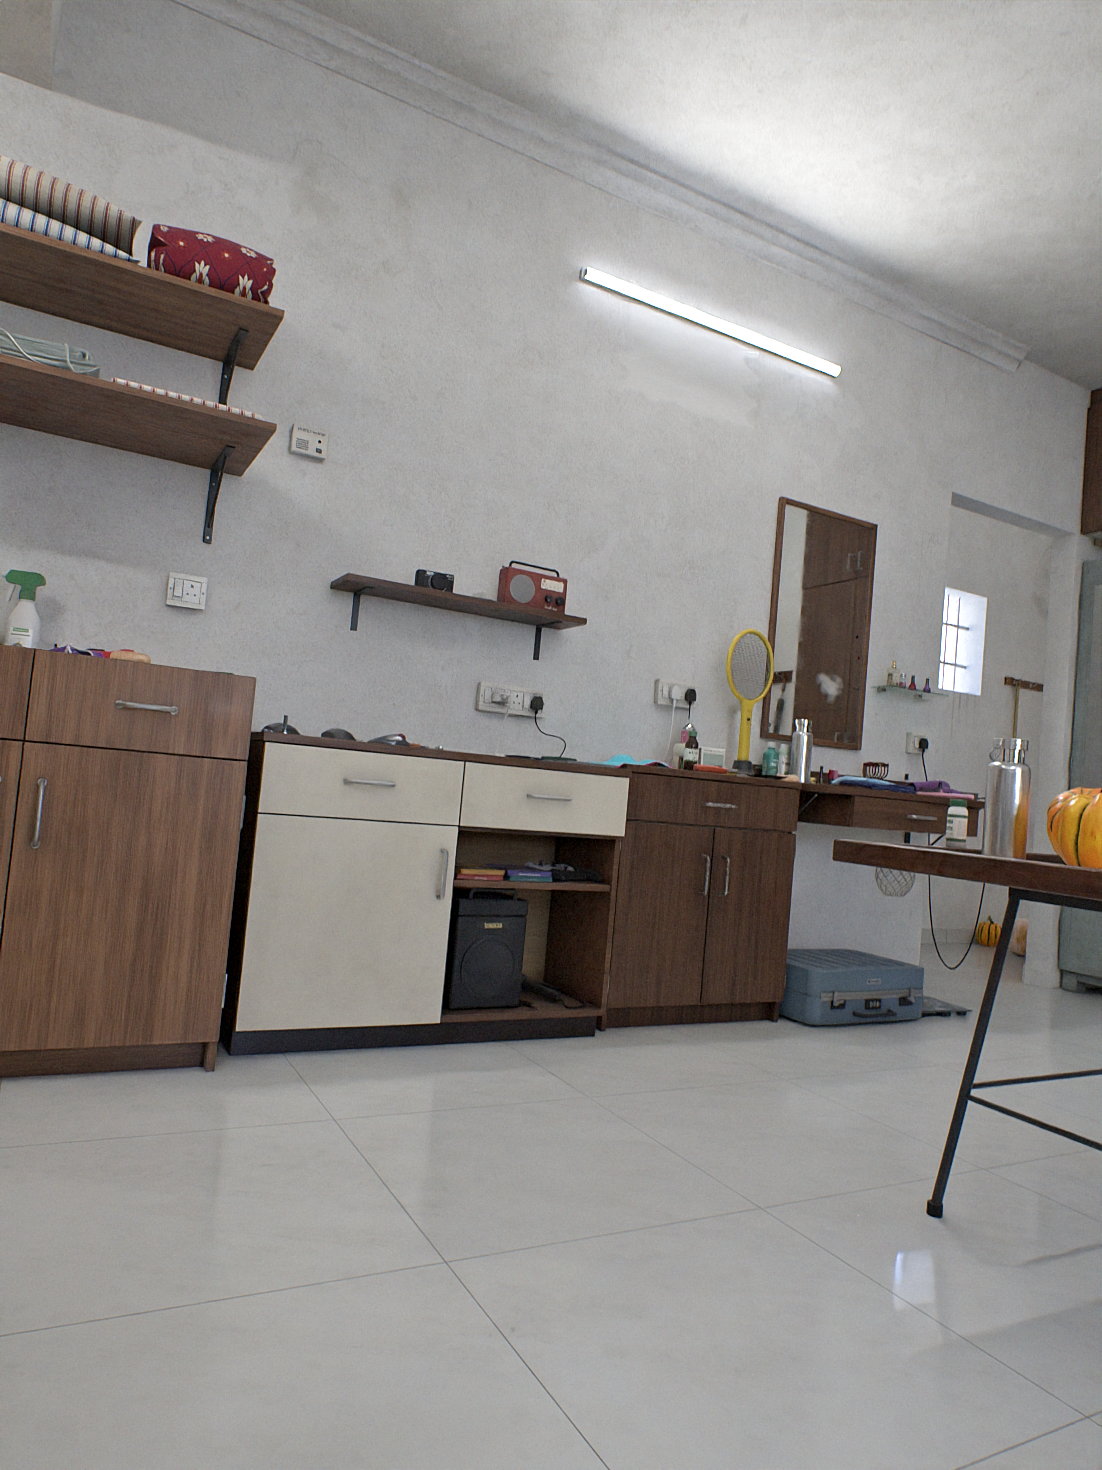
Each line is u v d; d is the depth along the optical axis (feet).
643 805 9.405
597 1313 4.226
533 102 9.533
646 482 10.663
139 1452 3.124
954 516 18.544
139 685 6.725
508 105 9.550
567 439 10.176
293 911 7.489
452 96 9.363
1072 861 5.101
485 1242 4.791
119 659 6.924
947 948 17.670
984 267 11.655
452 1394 3.575
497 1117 6.609
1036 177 9.948
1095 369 13.947
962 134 9.426
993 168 9.875
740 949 9.989
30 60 7.484
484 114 9.552
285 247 8.745
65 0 7.872
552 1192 5.459
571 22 8.484
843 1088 8.049
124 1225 4.623
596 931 9.133
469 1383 3.650
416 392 9.359
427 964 8.026
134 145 8.130
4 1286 4.006
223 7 8.413
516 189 9.886
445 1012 8.276
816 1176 6.049
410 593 8.830
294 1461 3.151
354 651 9.059
